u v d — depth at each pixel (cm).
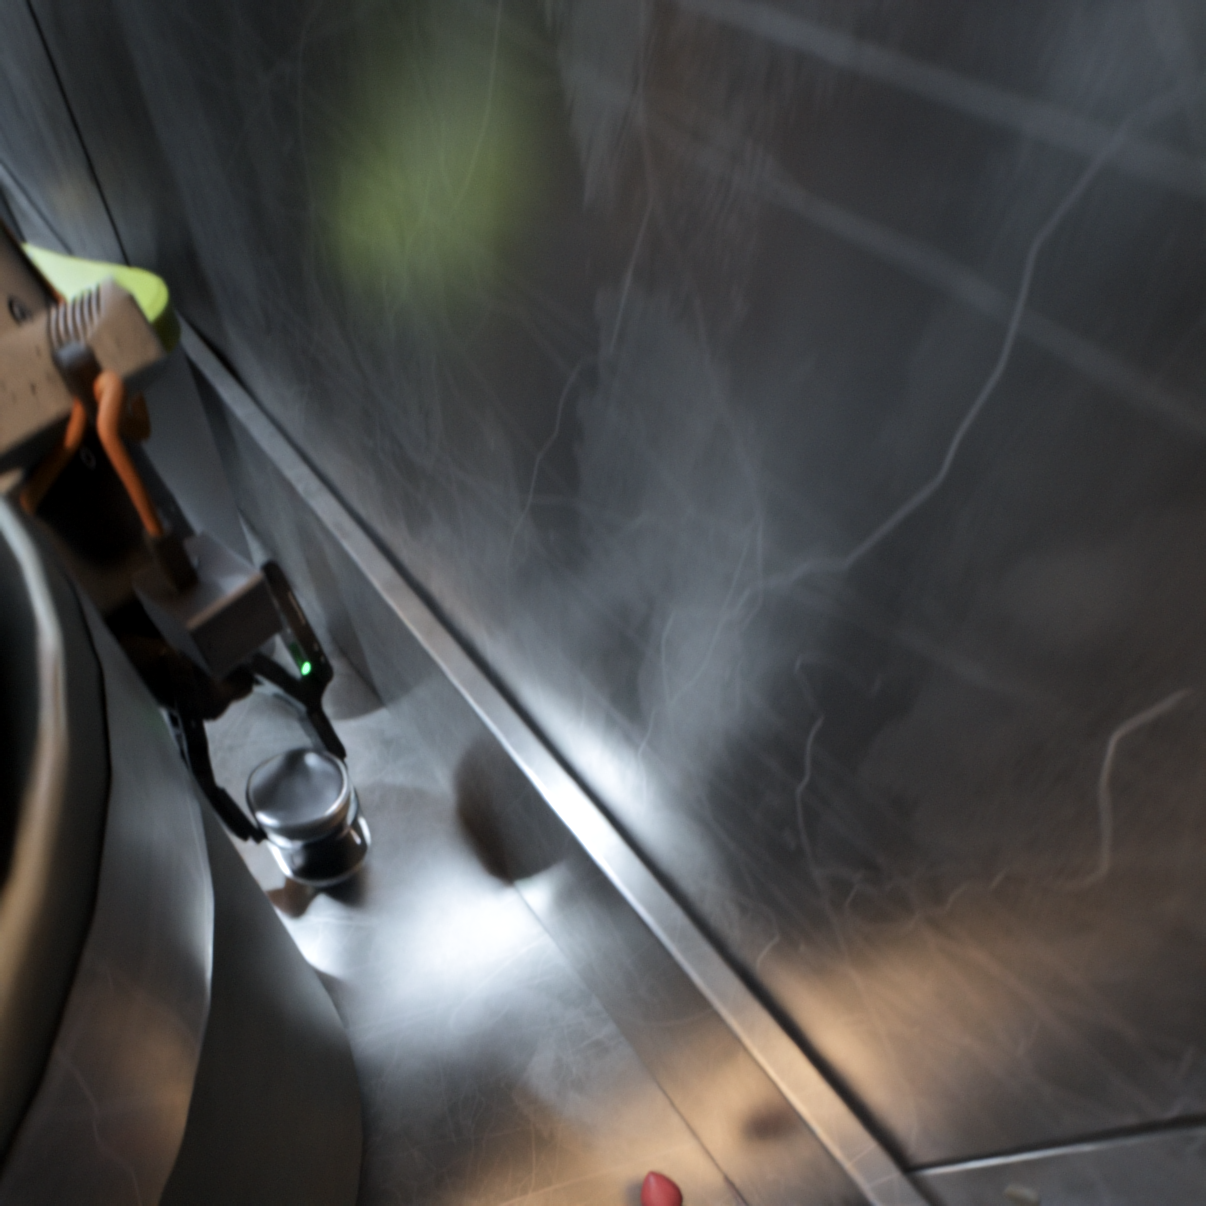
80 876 8.5
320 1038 21.8
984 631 11.2
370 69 17.5
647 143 12.1
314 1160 19.9
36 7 40.3
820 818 16.5
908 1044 17.8
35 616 9.7
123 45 31.3
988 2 7.8
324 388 30.4
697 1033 25.0
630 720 21.8
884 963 17.1
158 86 30.1
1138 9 6.9
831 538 12.7
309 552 40.1
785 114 10.1
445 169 16.9
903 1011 17.3
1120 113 7.4
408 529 29.9
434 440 24.0
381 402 26.2
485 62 14.3
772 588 14.4
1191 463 8.2
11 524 10.8
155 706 13.8
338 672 44.3
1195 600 8.7
